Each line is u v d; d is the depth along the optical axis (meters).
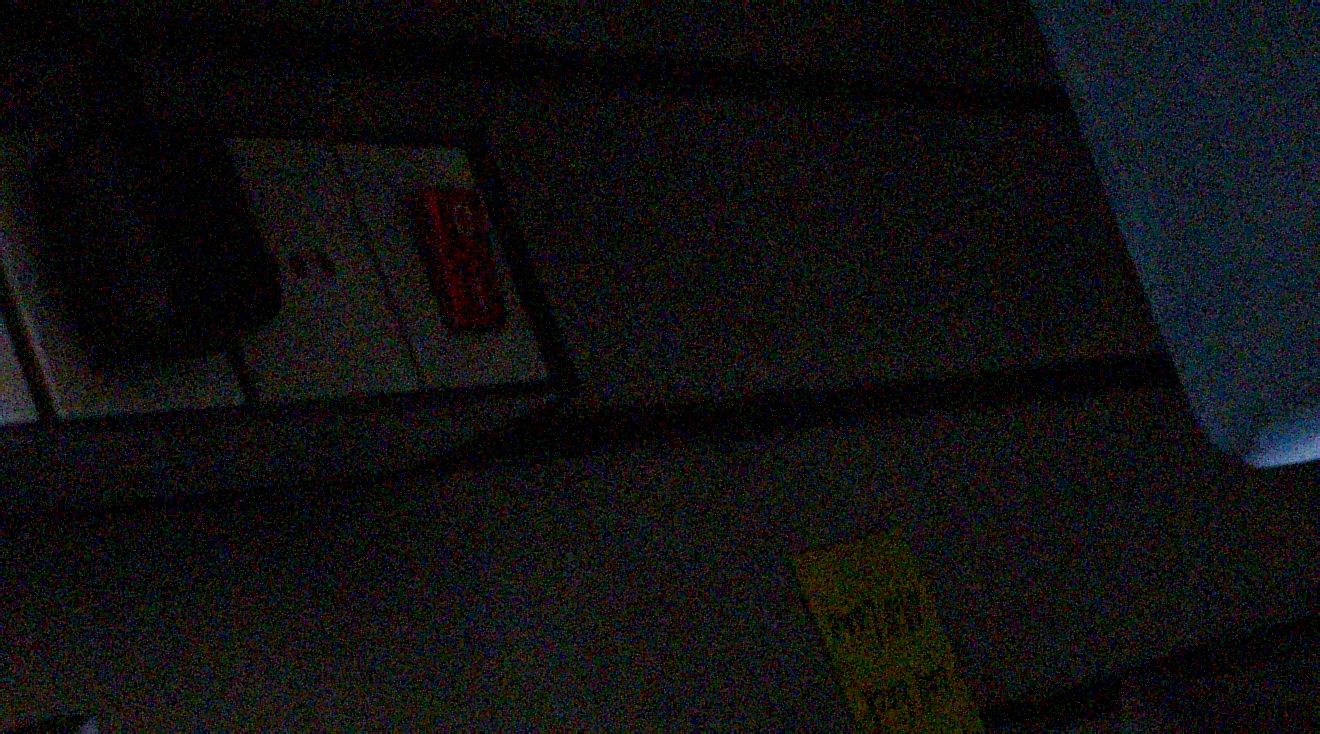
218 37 0.785
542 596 0.794
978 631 0.979
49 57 0.711
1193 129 0.356
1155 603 1.093
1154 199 0.360
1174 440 1.157
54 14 0.719
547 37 0.892
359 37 0.816
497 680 0.767
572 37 0.904
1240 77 0.353
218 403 0.630
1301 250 0.352
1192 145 0.357
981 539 1.003
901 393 1.019
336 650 0.720
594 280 0.867
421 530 0.763
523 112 0.868
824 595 0.908
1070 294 1.126
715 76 0.991
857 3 1.066
